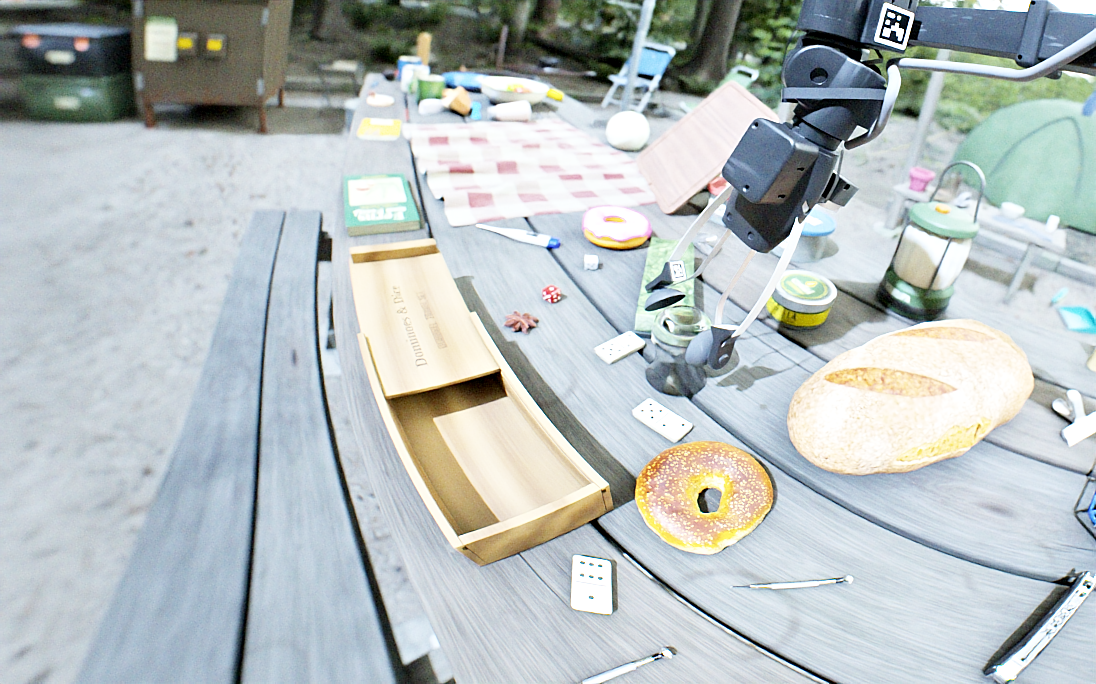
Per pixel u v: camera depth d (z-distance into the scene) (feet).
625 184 2.518
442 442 0.472
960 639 0.221
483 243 1.392
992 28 0.820
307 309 0.991
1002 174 13.311
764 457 0.861
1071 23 0.665
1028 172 12.792
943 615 0.307
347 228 0.951
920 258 1.695
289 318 0.816
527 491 0.471
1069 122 14.000
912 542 0.570
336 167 4.162
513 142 2.634
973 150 15.009
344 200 1.073
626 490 0.603
